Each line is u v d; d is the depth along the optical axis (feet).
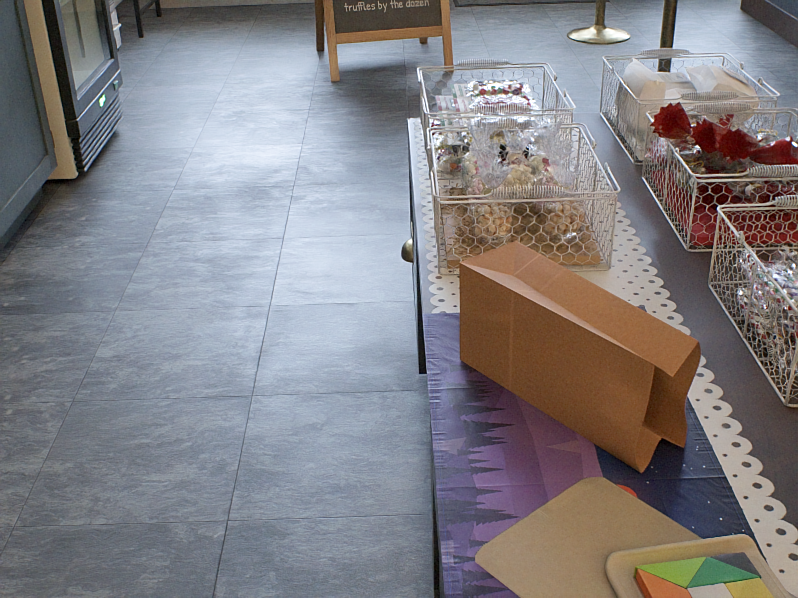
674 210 5.966
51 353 7.607
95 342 7.737
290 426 6.688
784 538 3.503
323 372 7.270
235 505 5.984
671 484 3.782
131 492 6.114
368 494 6.044
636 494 3.737
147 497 6.069
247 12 18.034
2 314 8.179
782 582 3.315
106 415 6.855
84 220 9.852
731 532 3.536
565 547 3.489
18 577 5.480
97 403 6.988
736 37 15.566
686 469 3.859
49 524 5.867
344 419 6.743
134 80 14.275
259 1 18.583
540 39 15.705
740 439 4.021
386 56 15.026
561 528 3.578
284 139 11.811
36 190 9.651
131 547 5.678
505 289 4.155
